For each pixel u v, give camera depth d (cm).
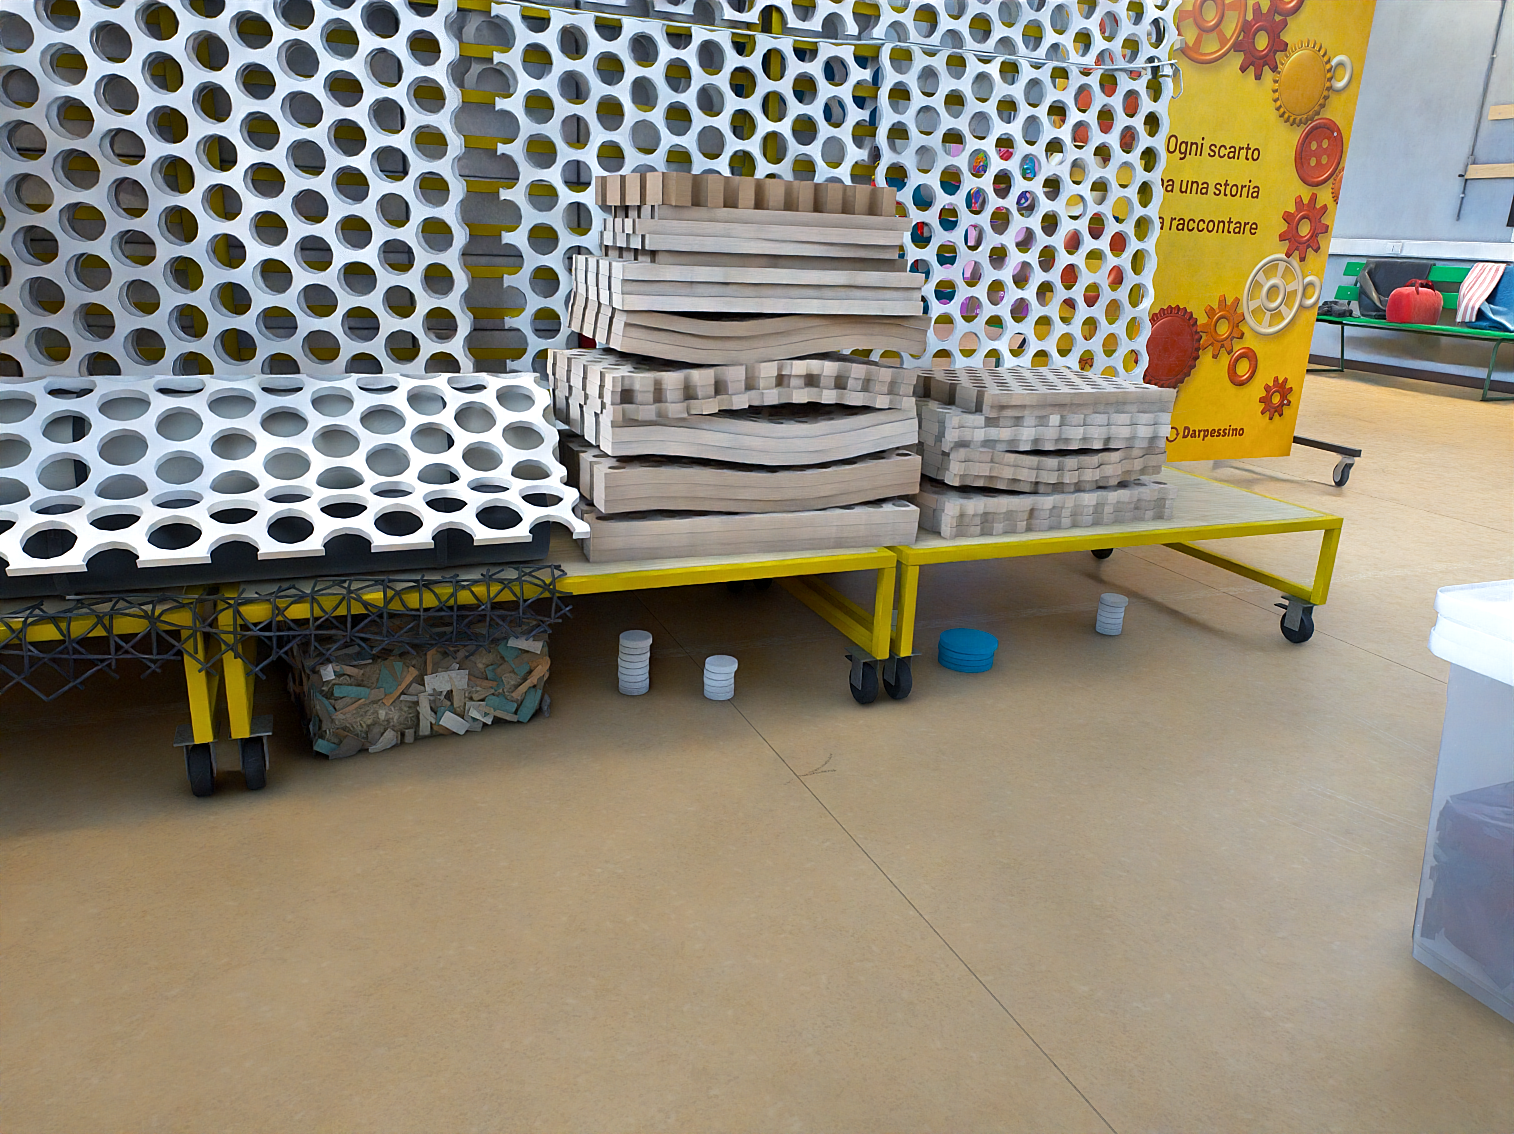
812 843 159.3
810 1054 118.3
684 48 231.0
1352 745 199.5
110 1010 120.1
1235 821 170.9
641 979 128.9
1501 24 746.1
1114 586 286.8
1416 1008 130.0
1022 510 212.3
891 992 128.6
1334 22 387.8
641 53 231.4
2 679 201.1
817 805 170.0
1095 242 275.3
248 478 170.6
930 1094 113.6
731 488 187.1
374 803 164.7
